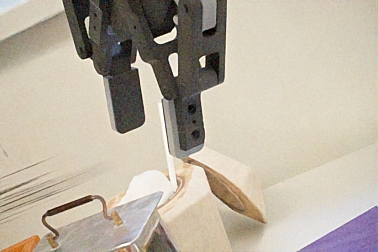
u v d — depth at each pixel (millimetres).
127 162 1131
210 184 1035
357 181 1005
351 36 1050
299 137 1096
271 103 1086
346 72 1064
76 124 1122
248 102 1089
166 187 958
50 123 1126
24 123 1130
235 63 1076
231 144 1108
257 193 976
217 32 598
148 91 1099
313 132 1092
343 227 885
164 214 910
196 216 921
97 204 1153
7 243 1185
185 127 633
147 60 622
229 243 992
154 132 1114
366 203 956
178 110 631
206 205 937
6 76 1113
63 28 1085
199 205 926
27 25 1052
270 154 1107
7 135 1137
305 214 997
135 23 617
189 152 649
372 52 1054
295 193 1049
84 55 685
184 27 590
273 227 1006
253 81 1080
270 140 1101
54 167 1144
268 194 1079
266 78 1077
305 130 1092
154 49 617
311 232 958
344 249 851
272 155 1107
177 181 967
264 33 1061
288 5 1047
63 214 1163
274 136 1099
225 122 1100
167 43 622
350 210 960
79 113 1117
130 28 623
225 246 959
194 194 932
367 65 1059
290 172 1111
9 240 1184
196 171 969
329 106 1080
